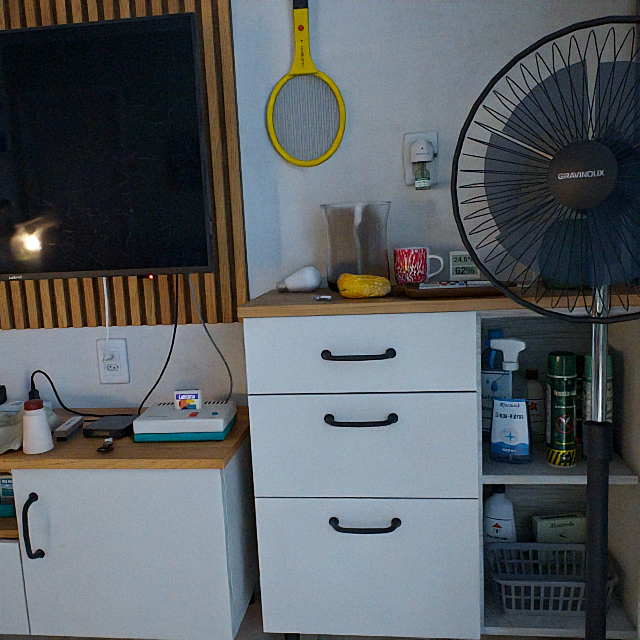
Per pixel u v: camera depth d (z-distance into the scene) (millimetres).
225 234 1583
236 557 1387
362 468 1291
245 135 1568
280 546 1338
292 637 1423
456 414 1251
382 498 1297
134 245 1457
